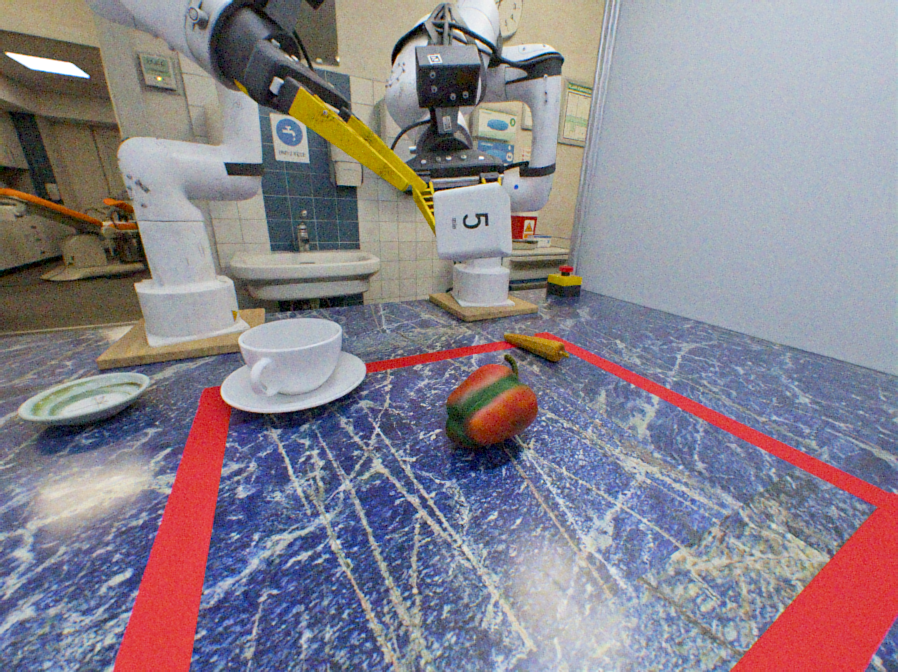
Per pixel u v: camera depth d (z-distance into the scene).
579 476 0.303
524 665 0.175
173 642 0.179
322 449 0.324
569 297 0.950
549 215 2.222
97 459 0.301
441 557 0.228
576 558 0.231
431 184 0.385
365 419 0.372
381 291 1.836
